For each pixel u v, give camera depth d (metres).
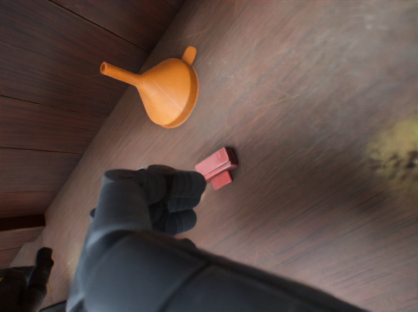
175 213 0.131
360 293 0.168
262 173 0.221
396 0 0.167
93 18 0.272
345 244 0.175
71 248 0.455
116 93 0.371
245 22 0.245
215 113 0.261
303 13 0.208
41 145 0.387
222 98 0.257
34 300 0.224
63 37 0.274
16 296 0.213
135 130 0.353
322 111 0.192
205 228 0.258
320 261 0.185
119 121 0.382
